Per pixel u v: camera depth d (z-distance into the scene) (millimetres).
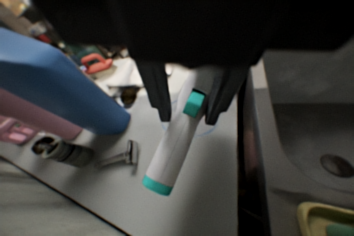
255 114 189
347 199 105
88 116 194
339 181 318
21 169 303
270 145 150
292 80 413
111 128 230
